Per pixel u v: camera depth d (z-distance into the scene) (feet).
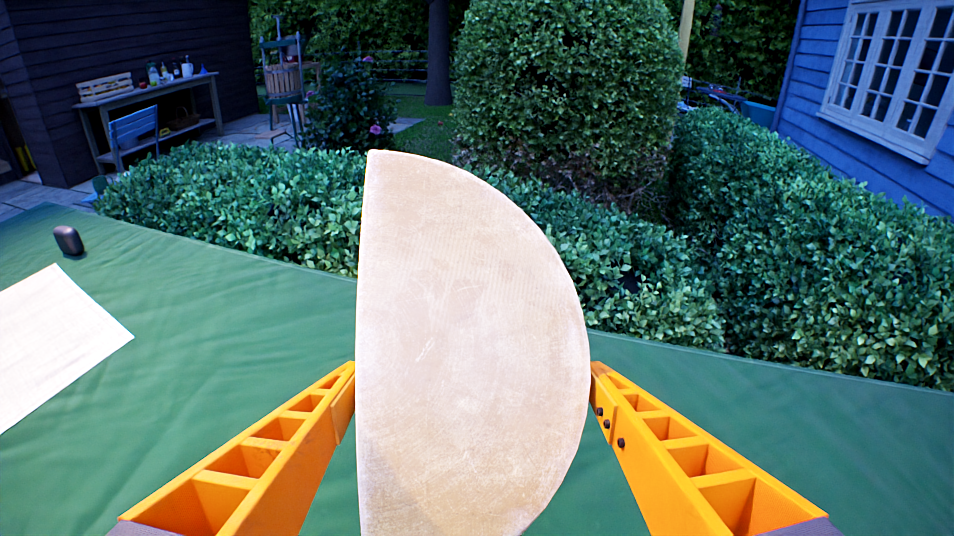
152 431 0.833
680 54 5.480
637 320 2.486
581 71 4.973
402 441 0.325
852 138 8.349
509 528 0.311
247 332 1.192
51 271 1.391
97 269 1.437
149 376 0.984
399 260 0.388
